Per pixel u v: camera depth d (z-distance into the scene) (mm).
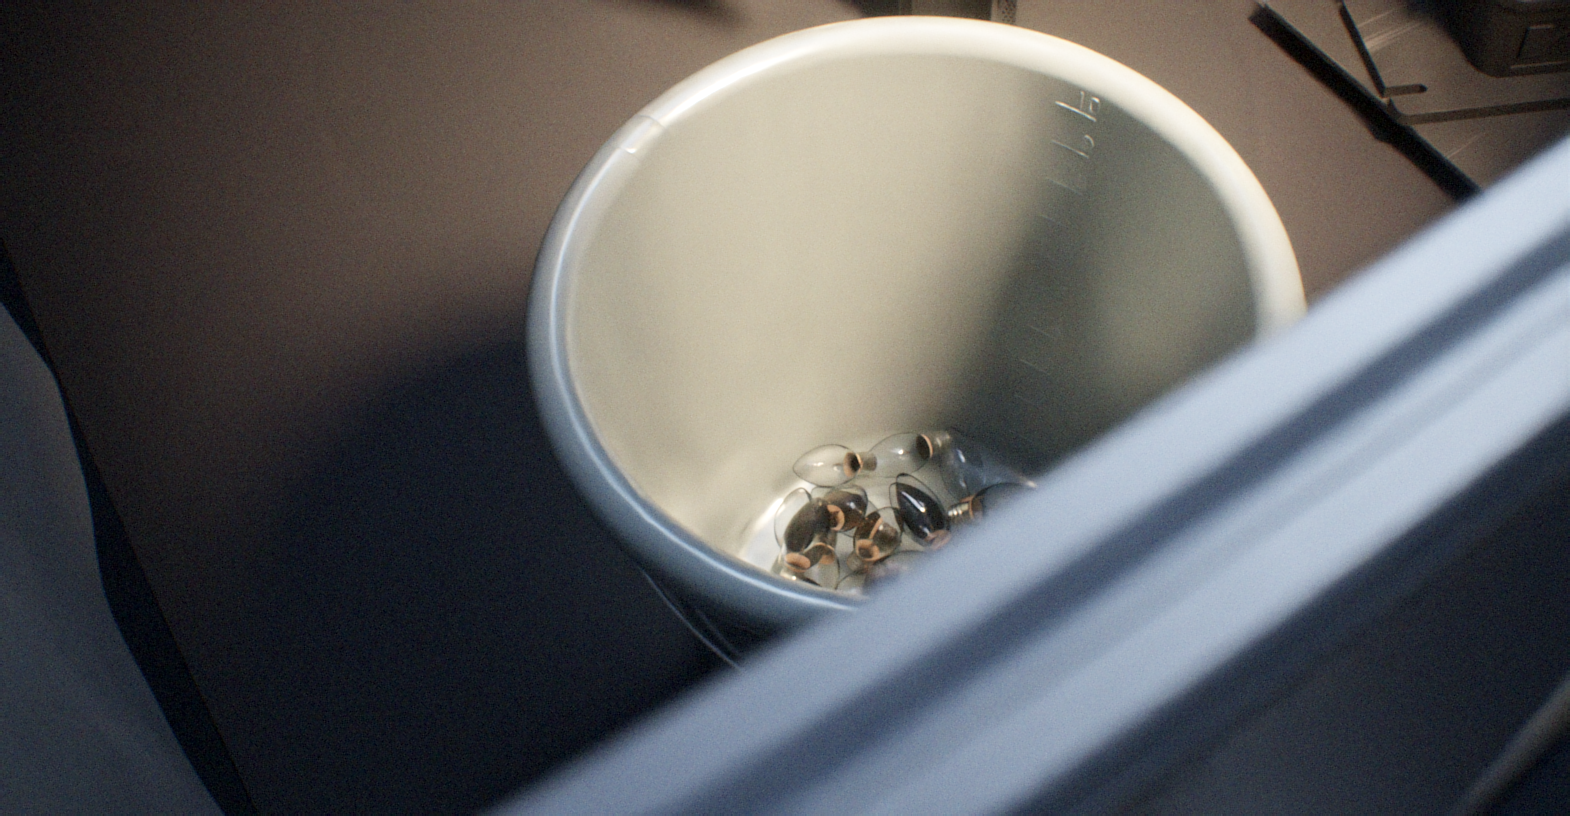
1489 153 936
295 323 948
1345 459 125
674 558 540
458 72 1053
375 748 799
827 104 687
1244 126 991
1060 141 683
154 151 1034
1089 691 111
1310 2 1012
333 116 1039
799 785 113
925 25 668
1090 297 735
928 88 685
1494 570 817
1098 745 109
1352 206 952
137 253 986
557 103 1032
